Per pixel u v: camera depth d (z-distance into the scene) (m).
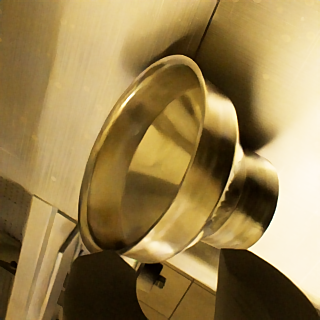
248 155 0.424
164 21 0.435
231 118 0.385
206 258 0.529
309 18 0.382
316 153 0.434
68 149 0.563
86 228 0.421
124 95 0.469
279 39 0.400
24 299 0.762
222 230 0.406
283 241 0.496
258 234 0.412
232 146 0.373
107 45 0.473
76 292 0.213
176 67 0.432
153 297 2.290
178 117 0.469
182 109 0.466
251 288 0.217
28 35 0.508
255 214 0.408
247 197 0.405
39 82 0.533
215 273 0.524
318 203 0.458
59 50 0.500
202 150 0.360
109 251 0.249
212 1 0.408
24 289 0.748
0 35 0.524
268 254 0.513
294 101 0.420
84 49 0.487
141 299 2.335
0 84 0.559
